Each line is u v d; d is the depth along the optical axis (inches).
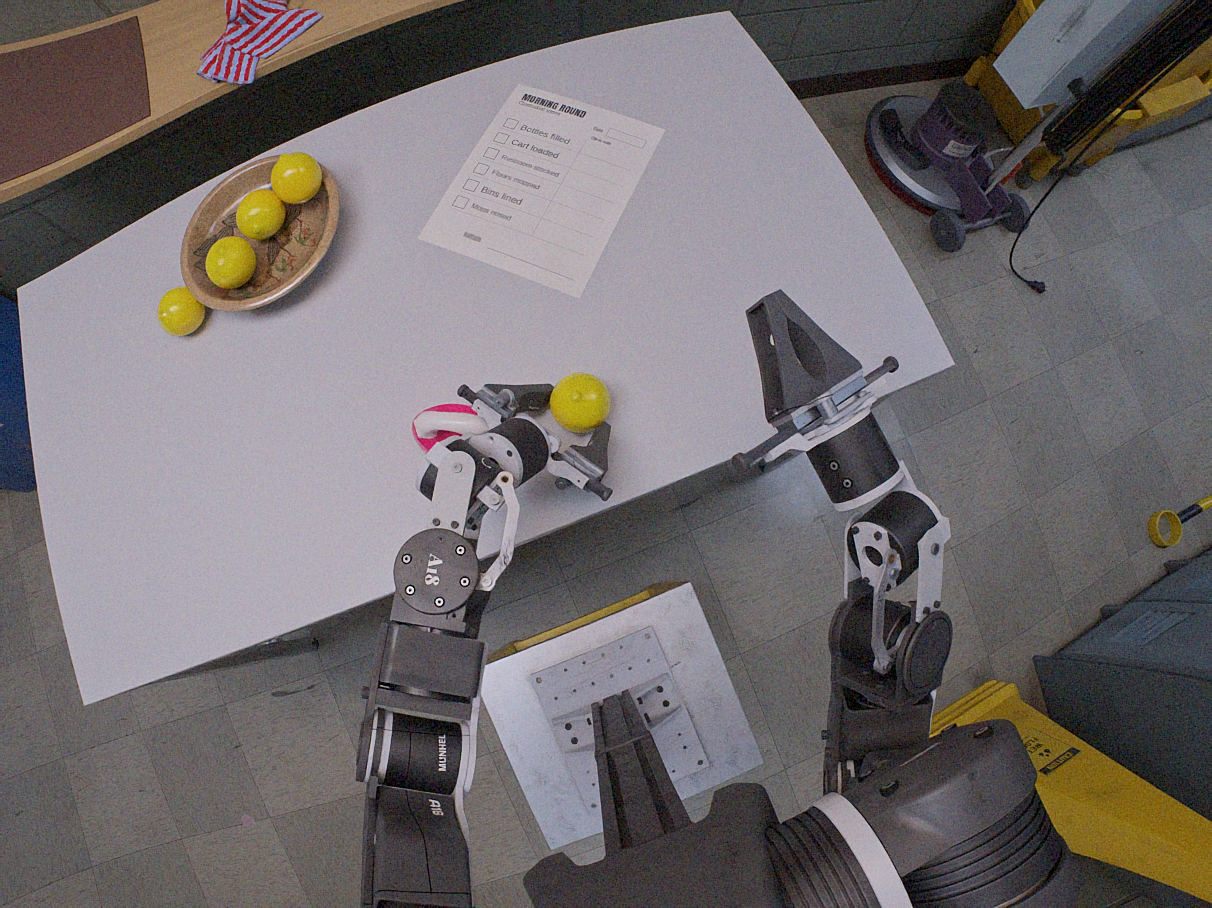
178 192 45.28
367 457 27.61
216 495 27.21
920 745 12.47
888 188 65.14
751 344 28.73
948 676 55.71
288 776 53.39
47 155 27.55
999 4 57.07
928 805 9.66
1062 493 59.13
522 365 28.42
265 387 28.16
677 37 32.28
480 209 29.84
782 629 56.59
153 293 29.10
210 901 50.46
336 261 29.34
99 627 25.90
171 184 43.97
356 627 56.19
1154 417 61.00
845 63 62.17
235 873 51.17
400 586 17.88
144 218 30.01
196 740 53.66
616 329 28.77
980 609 56.90
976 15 57.86
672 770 36.84
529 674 37.85
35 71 28.63
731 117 31.14
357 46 40.23
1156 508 58.94
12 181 27.37
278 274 28.14
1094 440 60.30
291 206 28.88
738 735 37.25
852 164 65.79
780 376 17.65
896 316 29.15
